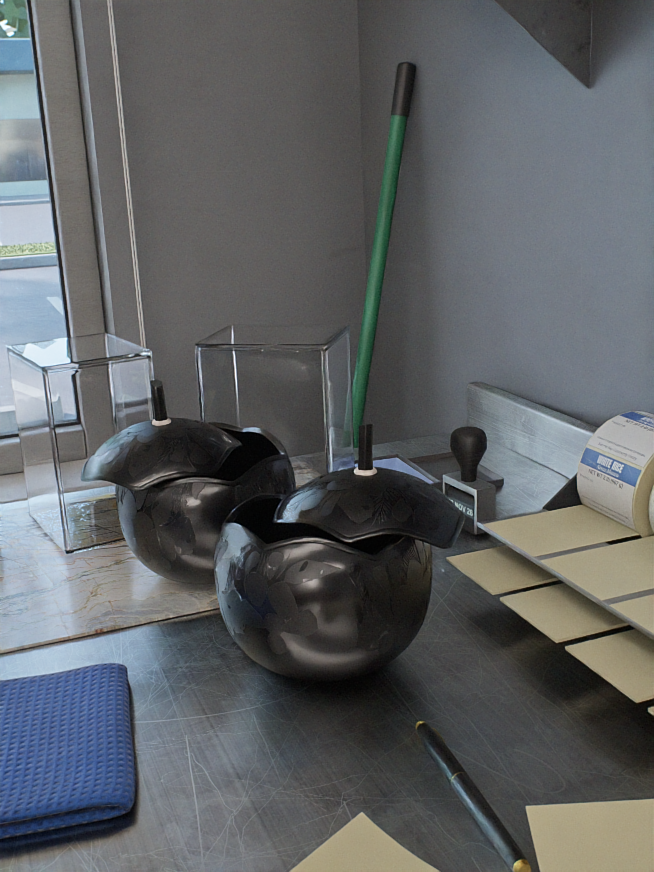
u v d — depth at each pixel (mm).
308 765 586
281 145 1465
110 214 1401
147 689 677
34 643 743
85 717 624
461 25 1195
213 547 773
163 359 1482
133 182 1401
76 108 1417
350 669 640
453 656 702
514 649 708
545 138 1069
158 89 1382
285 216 1495
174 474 761
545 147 1072
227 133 1432
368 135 1484
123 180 1396
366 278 1568
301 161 1483
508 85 1120
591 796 547
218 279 1482
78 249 1467
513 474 1073
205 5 1377
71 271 1471
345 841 506
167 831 535
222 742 613
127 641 745
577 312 1061
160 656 721
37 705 642
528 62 1078
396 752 595
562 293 1082
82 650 735
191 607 789
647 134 920
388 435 1577
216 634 750
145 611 785
